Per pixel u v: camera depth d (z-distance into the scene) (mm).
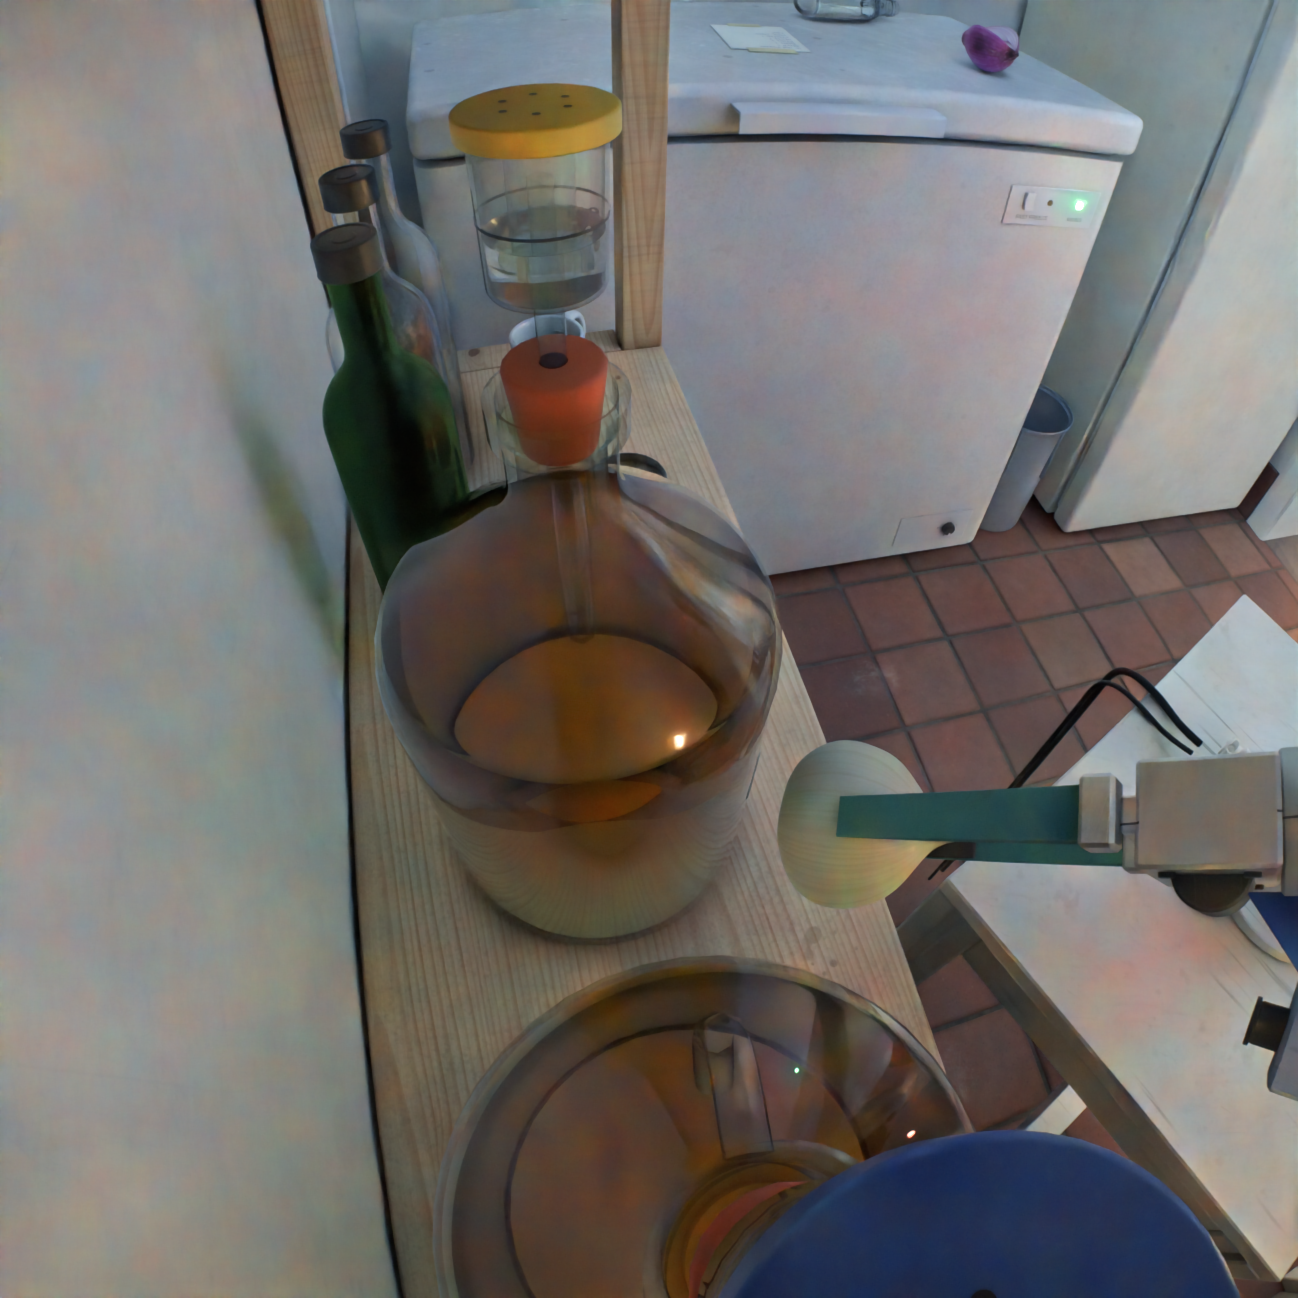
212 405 351
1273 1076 180
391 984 423
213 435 349
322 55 488
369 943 437
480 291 832
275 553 431
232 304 391
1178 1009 371
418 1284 327
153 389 282
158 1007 210
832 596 1399
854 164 791
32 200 188
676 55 767
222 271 376
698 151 751
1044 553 1478
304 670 456
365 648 562
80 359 222
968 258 919
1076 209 873
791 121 705
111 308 246
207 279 352
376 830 479
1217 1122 331
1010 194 845
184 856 255
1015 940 401
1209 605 1406
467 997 421
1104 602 1404
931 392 1100
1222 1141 324
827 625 1361
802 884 319
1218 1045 356
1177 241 993
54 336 205
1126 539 1510
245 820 320
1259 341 1109
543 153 159
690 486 662
